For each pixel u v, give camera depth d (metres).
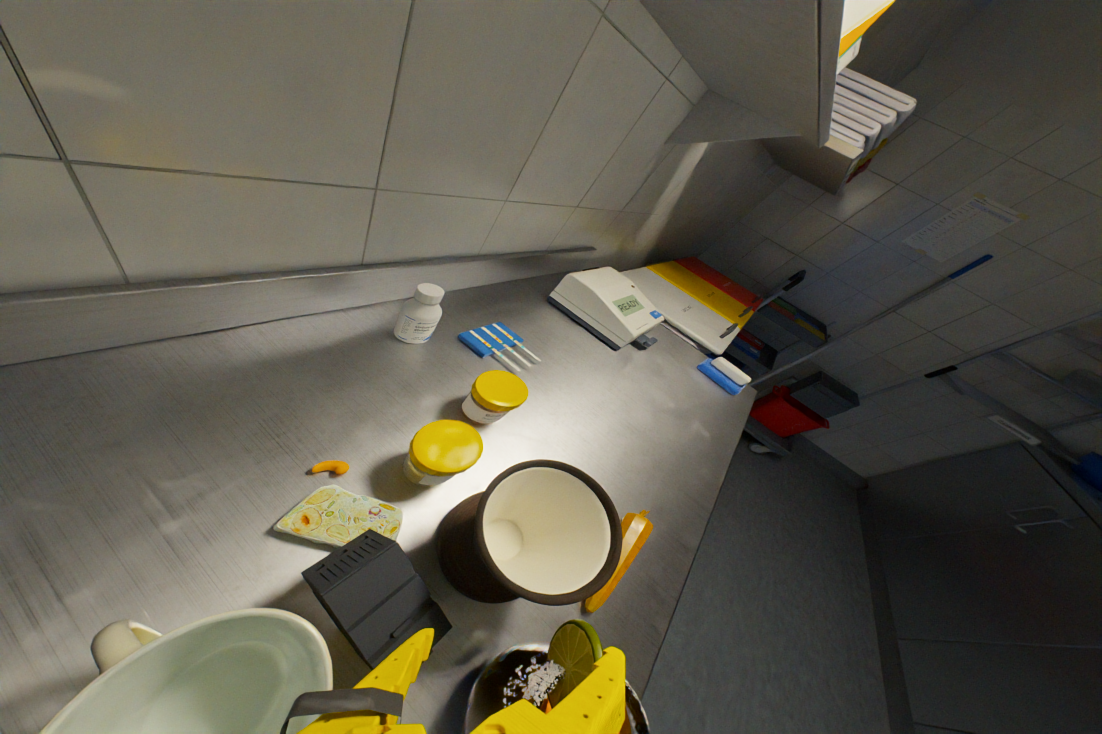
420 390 0.418
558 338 0.630
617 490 0.427
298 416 0.336
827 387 1.871
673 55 0.465
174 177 0.250
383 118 0.304
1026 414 1.695
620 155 0.596
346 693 0.107
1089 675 0.969
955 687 1.116
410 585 0.222
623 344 0.659
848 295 1.868
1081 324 1.482
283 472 0.296
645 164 0.682
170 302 0.310
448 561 0.286
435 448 0.301
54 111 0.193
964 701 1.077
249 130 0.253
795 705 1.111
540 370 0.540
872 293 1.811
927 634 1.285
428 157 0.366
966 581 1.355
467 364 0.484
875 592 1.609
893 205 1.631
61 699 0.179
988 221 1.496
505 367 0.512
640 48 0.418
